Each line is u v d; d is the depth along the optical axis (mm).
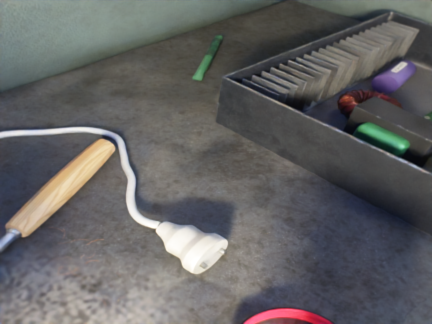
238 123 431
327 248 336
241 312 288
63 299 285
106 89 489
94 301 285
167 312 284
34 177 370
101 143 383
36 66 484
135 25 552
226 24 660
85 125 433
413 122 375
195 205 360
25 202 348
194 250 288
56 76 502
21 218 311
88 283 295
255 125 416
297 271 317
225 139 434
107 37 531
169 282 301
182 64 549
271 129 404
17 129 420
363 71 523
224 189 378
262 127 411
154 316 281
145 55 560
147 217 346
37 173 375
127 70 526
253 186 384
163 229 312
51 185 337
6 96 462
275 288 304
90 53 528
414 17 665
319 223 356
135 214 331
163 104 474
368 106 390
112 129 432
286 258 325
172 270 309
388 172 343
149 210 352
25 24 441
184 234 301
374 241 346
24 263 304
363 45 517
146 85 503
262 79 426
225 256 322
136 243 325
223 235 338
